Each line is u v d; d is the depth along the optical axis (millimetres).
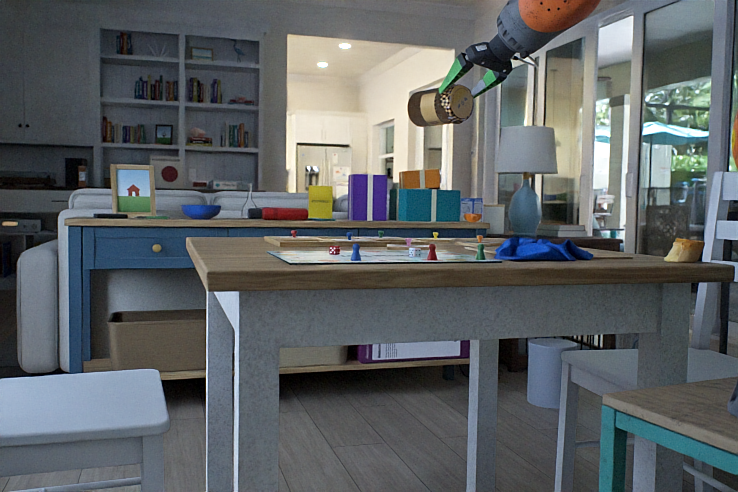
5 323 4701
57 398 1375
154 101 6734
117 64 6916
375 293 1102
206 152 7210
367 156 12190
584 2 1169
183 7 7085
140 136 6865
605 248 3684
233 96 7252
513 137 3635
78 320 2603
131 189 2884
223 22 6828
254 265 1060
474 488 1997
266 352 1049
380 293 1105
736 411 907
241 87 7270
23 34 6356
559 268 1126
